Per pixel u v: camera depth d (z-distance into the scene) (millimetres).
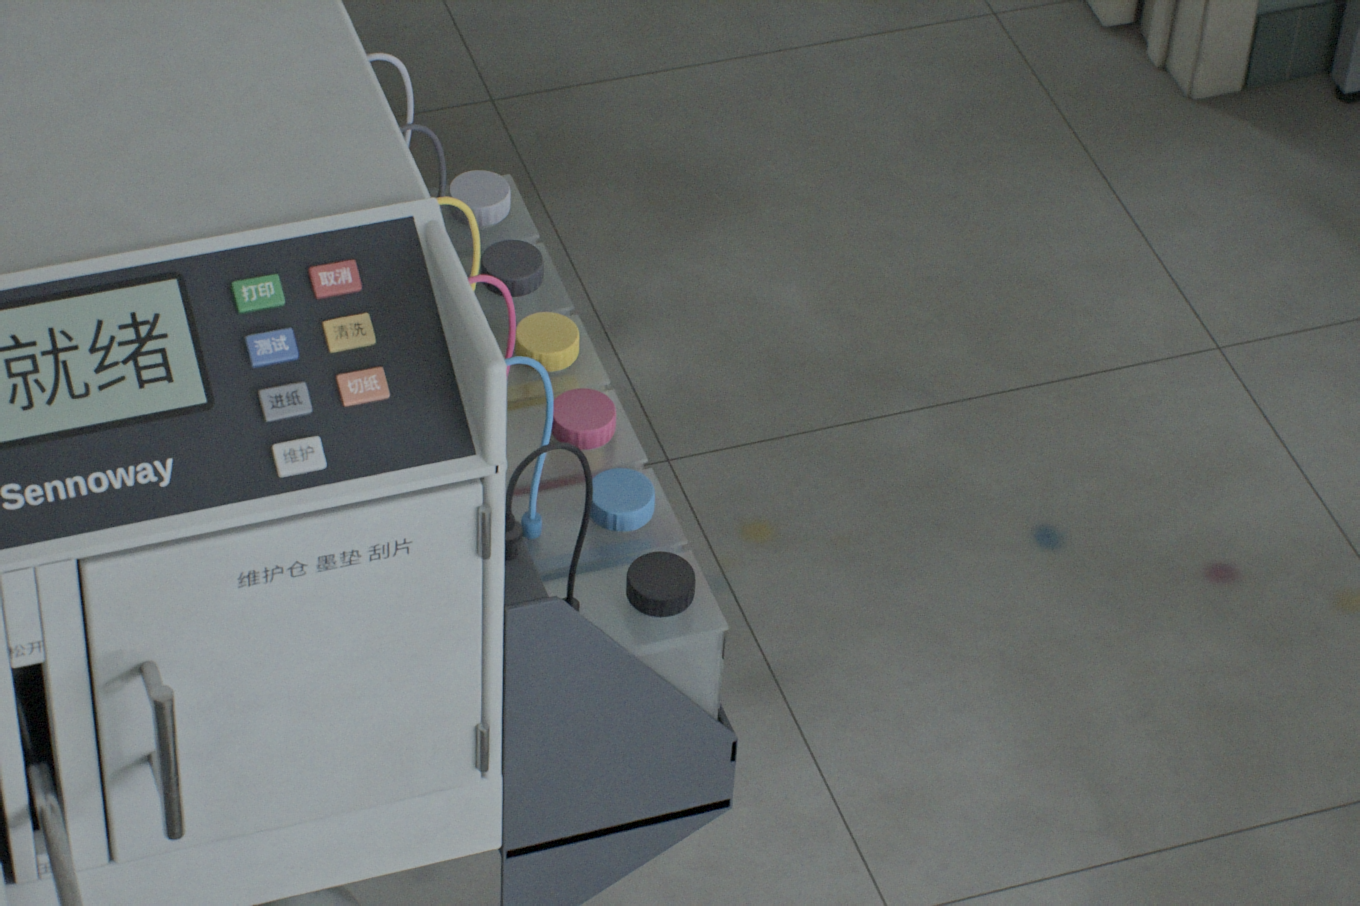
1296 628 3273
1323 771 3143
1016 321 3573
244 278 1780
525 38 3883
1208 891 3035
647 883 3010
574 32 3895
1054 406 3482
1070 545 3339
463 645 1859
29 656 1760
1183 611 3282
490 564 1829
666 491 3366
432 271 1803
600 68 3849
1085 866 3048
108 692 1792
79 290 1760
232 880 1934
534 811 1982
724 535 3326
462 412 1783
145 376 1753
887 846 3054
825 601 3268
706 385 3479
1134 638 3253
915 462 3413
